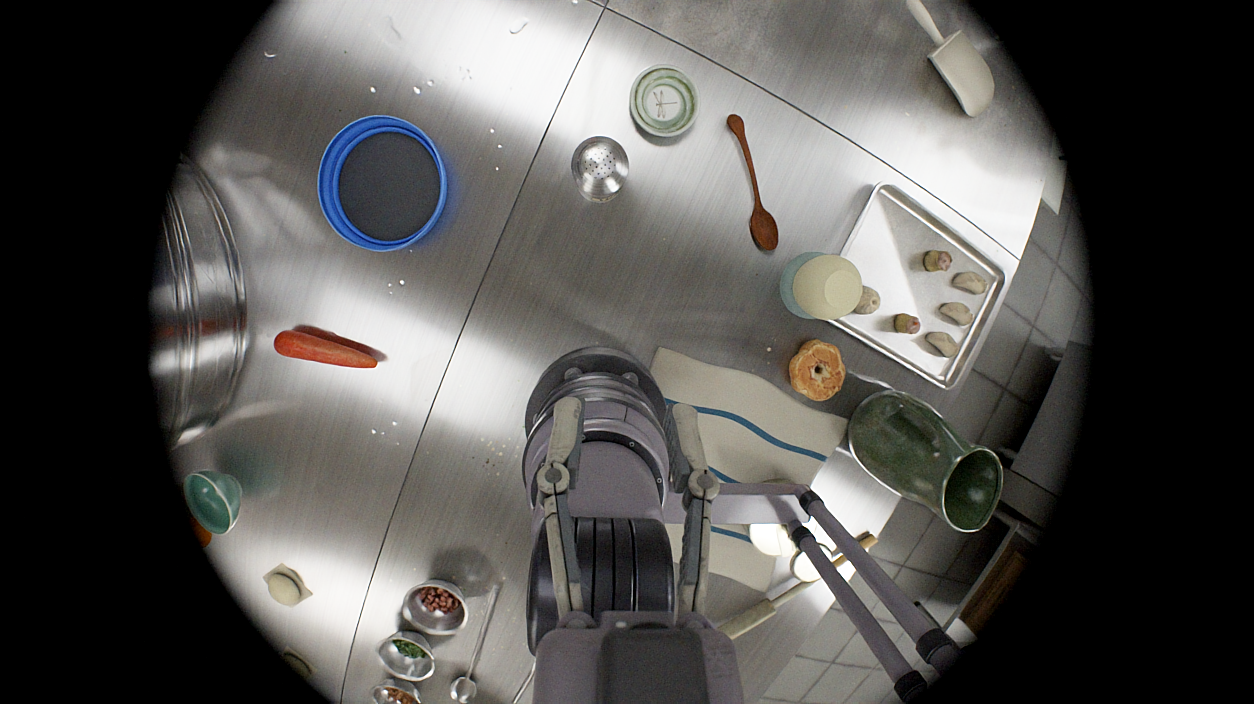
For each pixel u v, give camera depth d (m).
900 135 0.585
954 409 1.559
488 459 0.625
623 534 0.275
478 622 0.674
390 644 0.657
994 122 0.589
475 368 0.602
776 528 0.619
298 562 0.637
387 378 0.596
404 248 0.568
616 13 0.539
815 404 0.645
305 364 0.584
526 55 0.537
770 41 0.553
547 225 0.576
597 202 0.569
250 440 0.597
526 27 0.531
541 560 0.251
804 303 0.497
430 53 0.528
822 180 0.589
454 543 0.645
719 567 0.681
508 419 0.617
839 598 0.341
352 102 0.531
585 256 0.586
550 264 0.585
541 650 0.099
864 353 0.637
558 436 0.163
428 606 0.637
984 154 0.597
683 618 0.114
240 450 0.599
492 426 0.617
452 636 0.676
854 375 0.641
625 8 0.534
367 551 0.639
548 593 0.240
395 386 0.598
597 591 0.243
